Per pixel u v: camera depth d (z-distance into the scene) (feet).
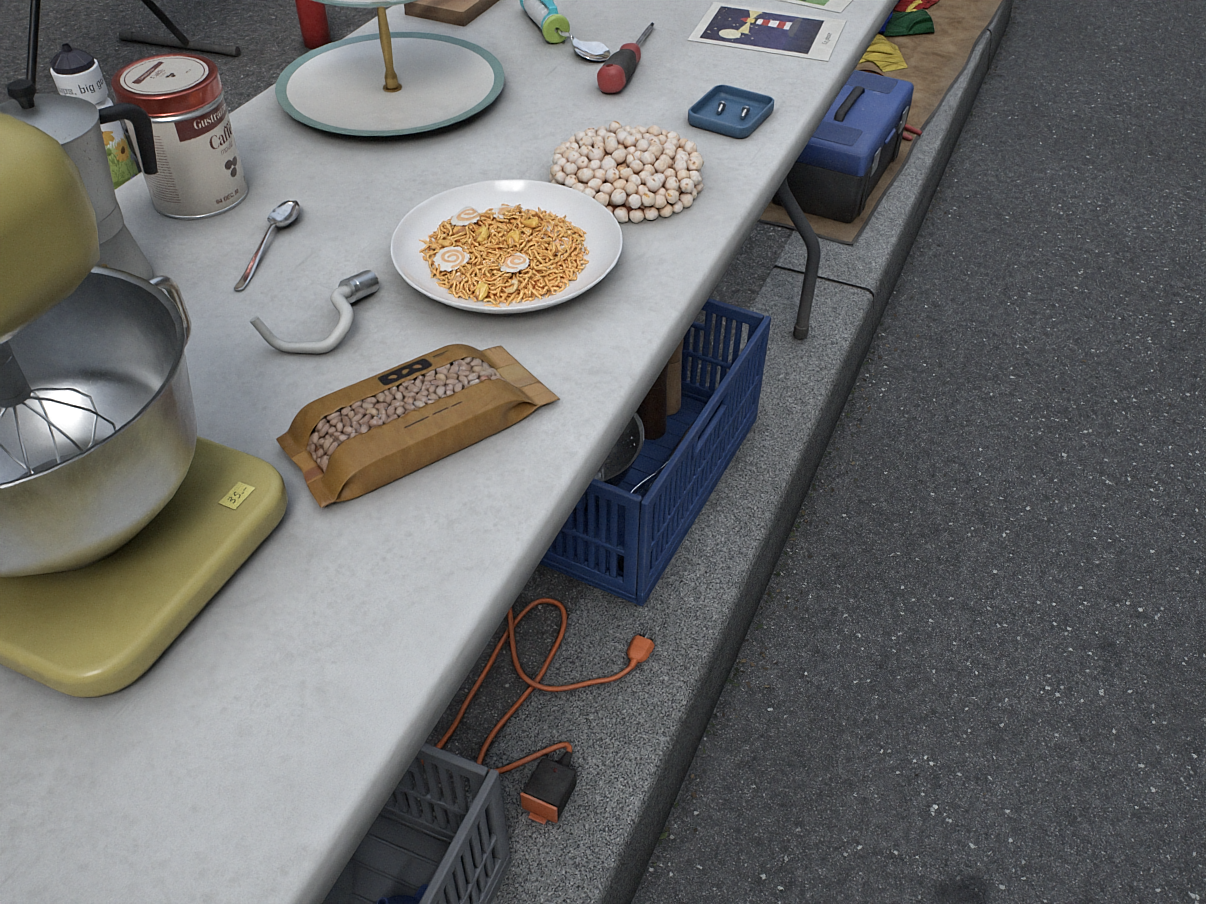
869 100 7.908
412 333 2.927
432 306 3.017
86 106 2.758
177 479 2.097
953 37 10.147
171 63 3.208
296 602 2.259
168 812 1.916
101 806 1.924
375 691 2.102
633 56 4.040
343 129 3.653
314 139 3.714
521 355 2.861
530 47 4.272
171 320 2.124
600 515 4.942
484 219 3.219
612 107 3.902
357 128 3.675
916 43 10.042
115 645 2.044
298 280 3.104
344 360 2.841
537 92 3.985
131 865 1.846
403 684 2.114
